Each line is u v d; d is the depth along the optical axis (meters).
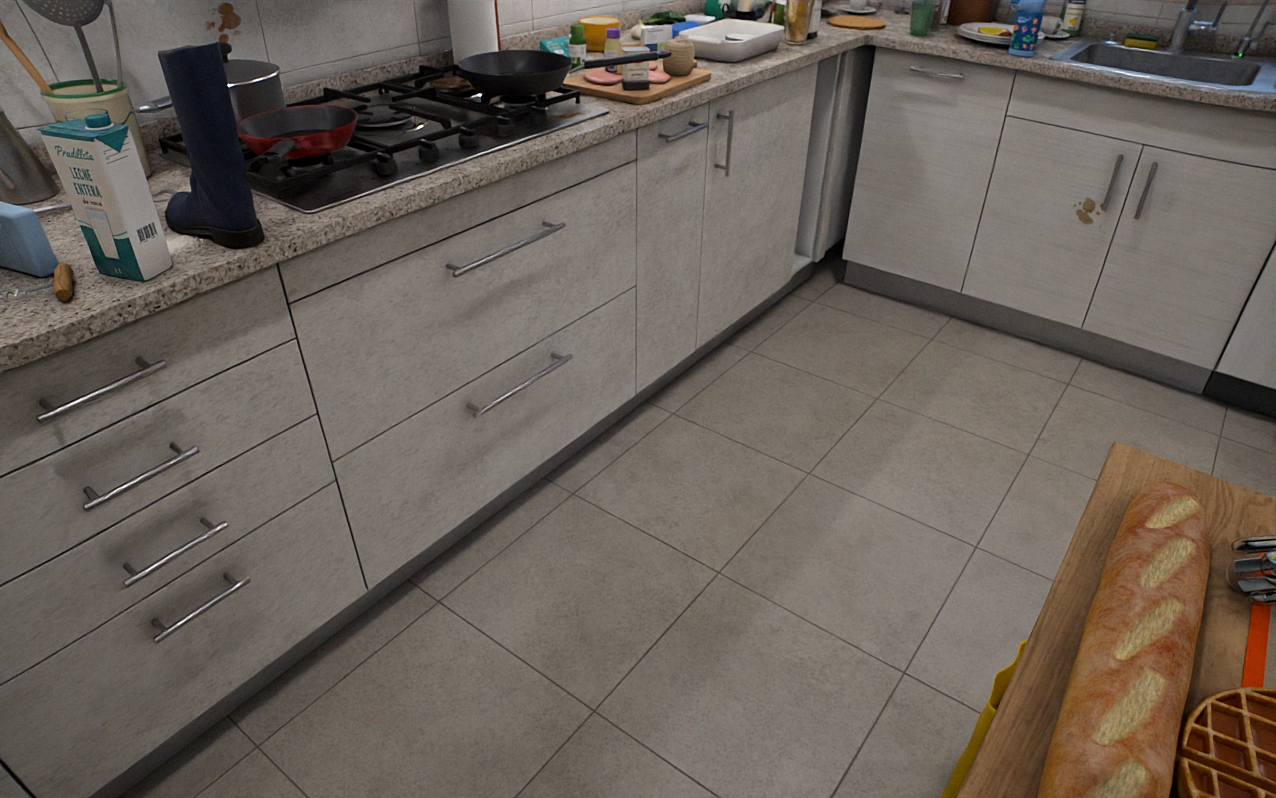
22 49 1.317
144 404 1.115
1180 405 2.442
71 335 0.966
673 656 1.659
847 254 2.956
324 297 1.300
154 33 1.452
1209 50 2.472
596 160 1.731
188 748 1.460
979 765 0.490
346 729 1.508
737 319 2.583
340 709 1.543
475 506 1.818
